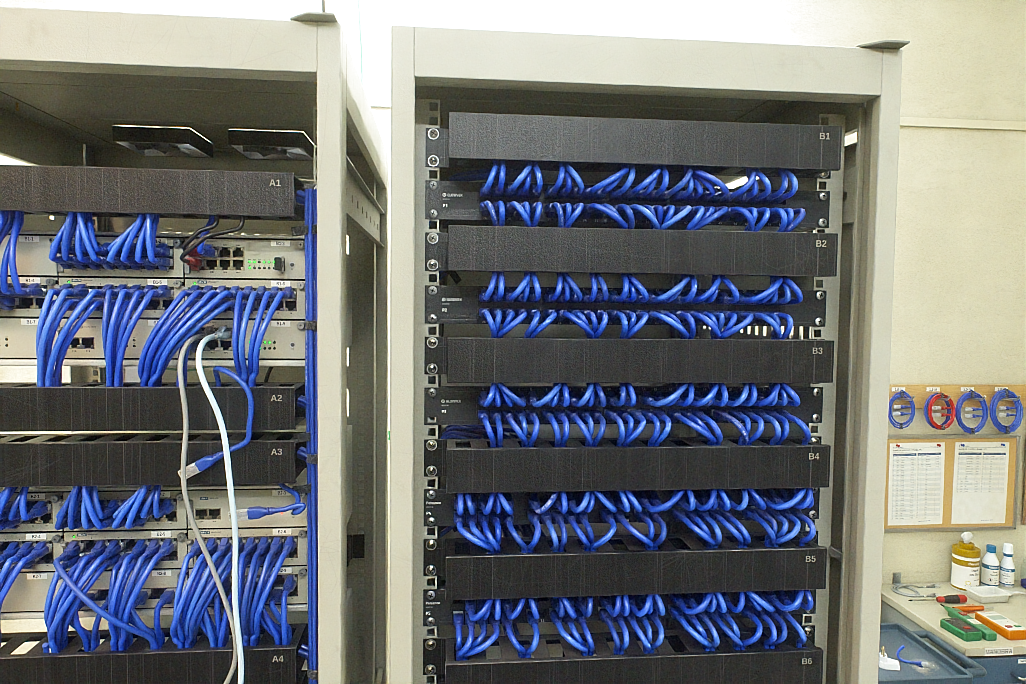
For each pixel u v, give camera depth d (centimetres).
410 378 73.8
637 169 80.9
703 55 75.0
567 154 75.5
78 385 80.4
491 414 80.5
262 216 78.4
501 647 81.6
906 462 252.3
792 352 79.0
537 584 77.7
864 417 79.7
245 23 70.5
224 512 84.9
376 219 126.3
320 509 73.7
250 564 85.5
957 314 252.4
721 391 79.6
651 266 77.0
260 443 78.9
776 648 87.7
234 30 70.4
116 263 79.3
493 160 75.4
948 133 248.5
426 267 81.1
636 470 78.0
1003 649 208.6
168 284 82.9
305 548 86.0
